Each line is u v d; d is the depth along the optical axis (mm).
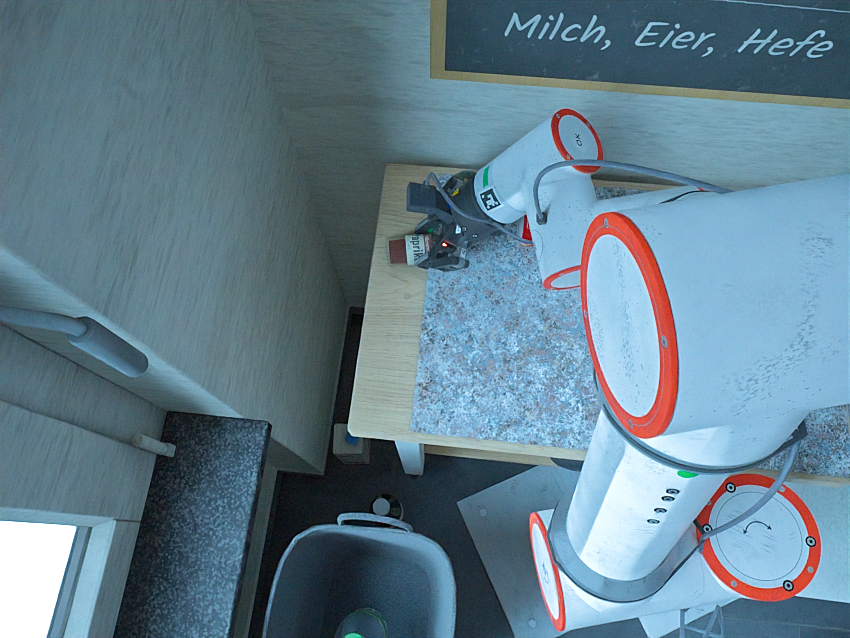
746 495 627
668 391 279
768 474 859
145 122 575
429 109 951
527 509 1621
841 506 1121
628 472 418
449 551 1603
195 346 736
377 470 1675
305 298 1262
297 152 1097
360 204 1243
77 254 491
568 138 699
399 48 841
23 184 423
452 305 948
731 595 627
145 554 885
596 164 504
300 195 1148
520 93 896
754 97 837
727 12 716
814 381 285
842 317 273
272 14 809
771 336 273
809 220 285
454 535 1616
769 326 272
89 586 768
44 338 624
